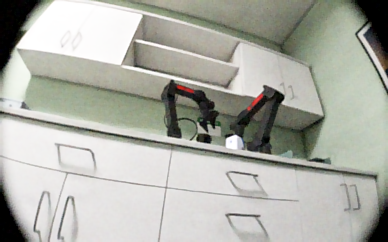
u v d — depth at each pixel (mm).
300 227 708
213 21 2155
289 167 823
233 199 689
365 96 1153
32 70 1209
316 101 1540
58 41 1100
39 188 525
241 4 1930
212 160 736
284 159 817
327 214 768
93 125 652
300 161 837
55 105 1222
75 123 637
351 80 1286
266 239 652
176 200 633
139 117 1362
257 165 782
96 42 1177
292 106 1415
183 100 1452
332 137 1397
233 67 1497
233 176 730
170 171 672
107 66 1164
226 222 644
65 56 1088
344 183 840
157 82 1280
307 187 802
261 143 895
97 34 1211
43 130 606
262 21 2088
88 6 1319
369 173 949
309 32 1838
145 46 1367
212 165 727
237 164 758
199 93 1184
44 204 511
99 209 555
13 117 588
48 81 1282
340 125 1339
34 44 1041
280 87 1476
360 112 1181
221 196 682
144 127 1338
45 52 1055
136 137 680
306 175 830
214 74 1587
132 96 1423
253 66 1498
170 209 615
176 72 1600
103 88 1382
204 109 1178
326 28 1595
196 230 607
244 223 659
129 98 1409
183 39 1632
